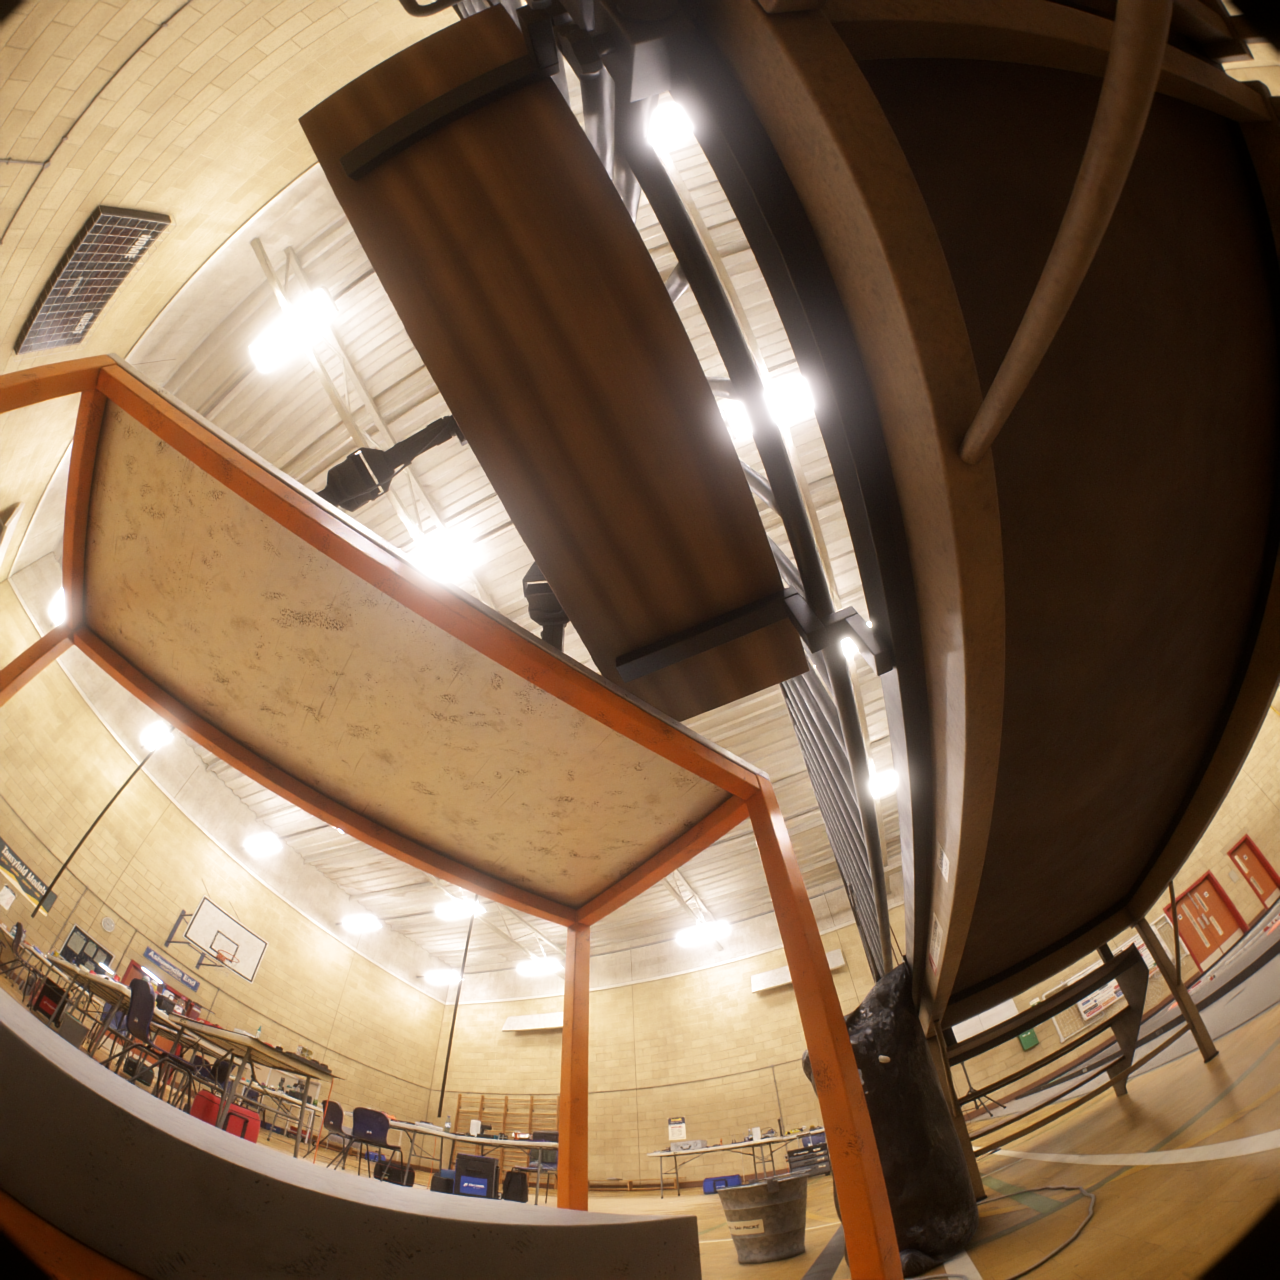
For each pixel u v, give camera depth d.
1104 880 0.959
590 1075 9.898
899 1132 0.601
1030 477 0.409
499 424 0.534
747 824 10.615
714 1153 7.162
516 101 0.346
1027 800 0.675
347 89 0.306
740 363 0.471
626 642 0.679
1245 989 0.718
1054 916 1.017
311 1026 8.619
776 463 0.524
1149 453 0.384
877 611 0.465
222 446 0.404
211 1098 1.617
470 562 7.425
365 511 6.941
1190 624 0.512
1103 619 0.499
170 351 4.908
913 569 0.404
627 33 0.164
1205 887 5.700
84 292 2.353
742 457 6.785
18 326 1.874
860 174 0.194
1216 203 0.182
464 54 0.304
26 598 5.819
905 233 0.210
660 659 0.664
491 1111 9.532
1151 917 6.241
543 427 0.539
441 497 6.909
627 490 0.578
